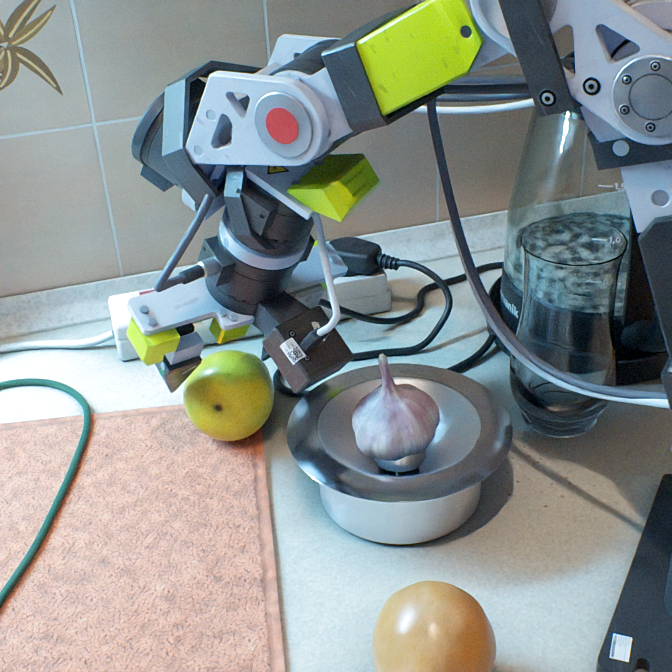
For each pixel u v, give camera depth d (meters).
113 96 0.854
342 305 0.897
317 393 0.718
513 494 0.705
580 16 0.449
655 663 0.569
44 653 0.602
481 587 0.635
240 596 0.632
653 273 0.501
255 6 0.848
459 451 0.671
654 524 0.660
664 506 0.674
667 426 0.759
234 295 0.666
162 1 0.826
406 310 0.917
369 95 0.526
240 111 0.568
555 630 0.603
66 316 0.924
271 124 0.556
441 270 0.975
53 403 0.822
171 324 0.656
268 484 0.726
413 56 0.504
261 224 0.601
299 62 0.558
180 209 0.922
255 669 0.585
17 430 0.788
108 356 0.877
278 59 0.623
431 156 0.964
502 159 0.987
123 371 0.856
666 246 0.491
